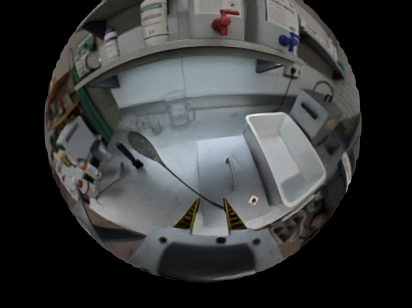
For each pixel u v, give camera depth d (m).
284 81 0.532
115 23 0.203
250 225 0.184
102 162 0.321
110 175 0.296
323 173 0.141
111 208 0.190
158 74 0.467
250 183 0.221
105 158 0.327
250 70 0.491
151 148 0.190
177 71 0.472
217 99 0.590
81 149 0.419
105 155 0.328
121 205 0.214
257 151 0.292
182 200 0.264
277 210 0.197
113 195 0.234
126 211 0.203
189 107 0.610
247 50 0.240
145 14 0.141
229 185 0.225
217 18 0.154
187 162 0.371
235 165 0.266
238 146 0.313
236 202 0.189
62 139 0.222
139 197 0.255
